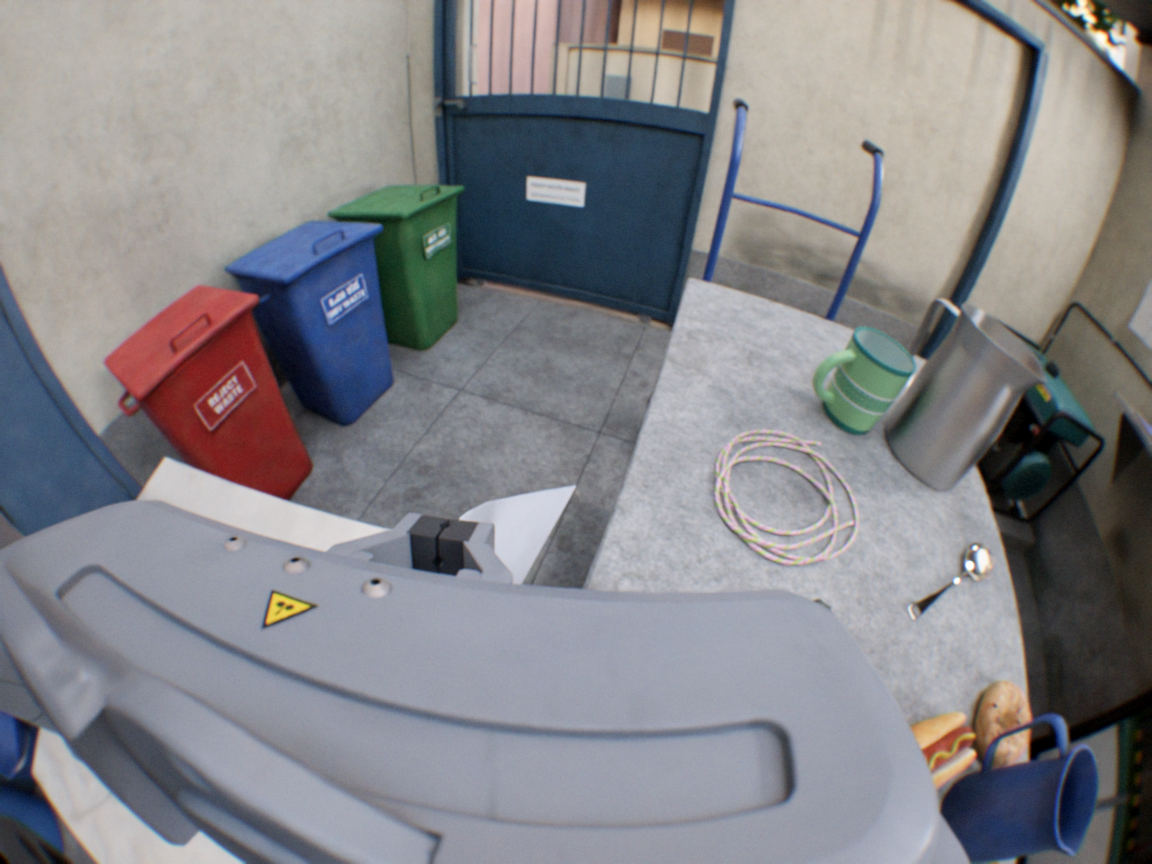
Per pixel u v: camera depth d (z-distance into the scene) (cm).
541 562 112.0
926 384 35.6
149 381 56.7
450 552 11.3
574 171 165.3
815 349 56.0
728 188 76.5
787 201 145.4
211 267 103.0
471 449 140.1
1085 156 50.6
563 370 174.8
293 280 93.5
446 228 157.0
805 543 31.7
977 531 32.2
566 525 121.4
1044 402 85.7
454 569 11.4
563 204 178.4
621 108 137.3
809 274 162.9
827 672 5.2
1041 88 46.1
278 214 123.9
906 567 29.8
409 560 11.3
